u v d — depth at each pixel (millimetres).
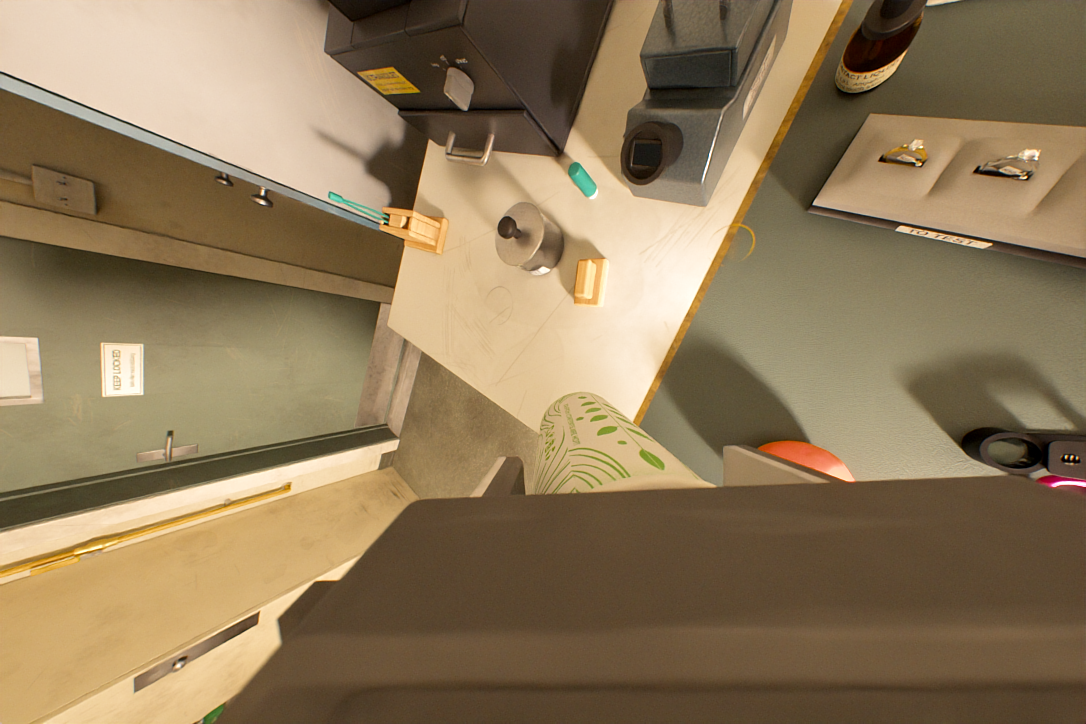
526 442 1461
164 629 1031
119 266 1006
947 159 181
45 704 825
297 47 485
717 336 271
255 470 1455
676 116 219
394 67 306
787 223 242
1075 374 172
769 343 250
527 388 393
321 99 532
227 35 430
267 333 1399
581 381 349
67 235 811
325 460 1708
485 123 334
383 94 378
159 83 406
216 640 1086
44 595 1004
